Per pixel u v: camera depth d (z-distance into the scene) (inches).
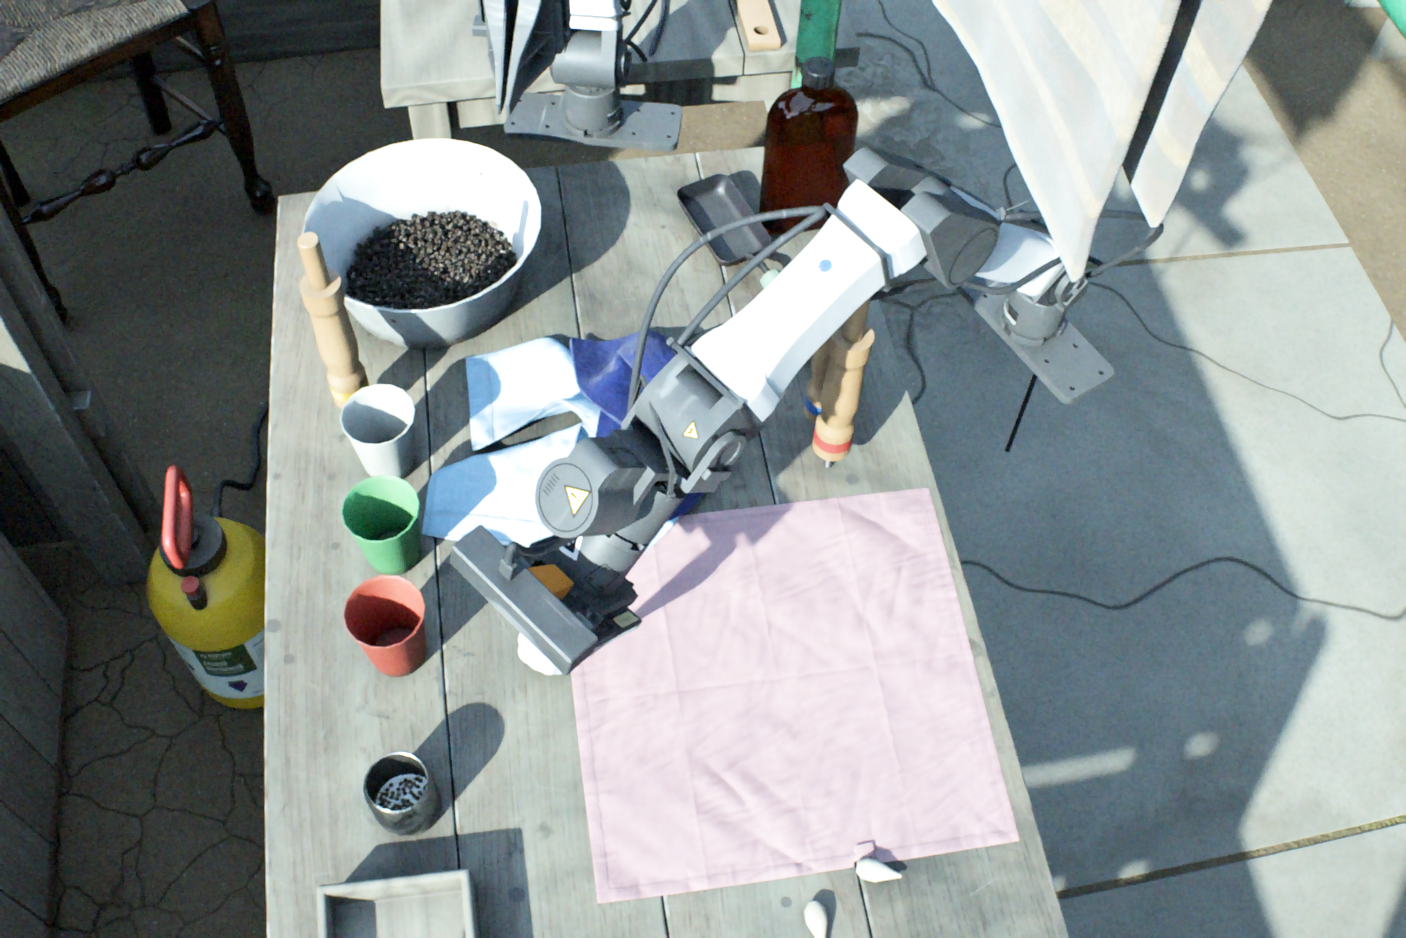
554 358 51.57
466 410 50.95
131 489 75.92
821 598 46.83
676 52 62.27
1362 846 71.43
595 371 51.17
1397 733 75.53
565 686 44.61
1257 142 105.03
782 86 66.34
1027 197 99.92
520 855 41.21
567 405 49.22
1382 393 90.46
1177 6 25.83
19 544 78.49
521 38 39.53
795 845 41.68
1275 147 104.81
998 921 40.46
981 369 90.19
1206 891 69.91
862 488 49.56
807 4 57.90
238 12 102.09
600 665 45.07
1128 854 71.13
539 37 40.88
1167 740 75.09
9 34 80.66
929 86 106.84
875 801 42.62
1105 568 81.59
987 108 105.60
